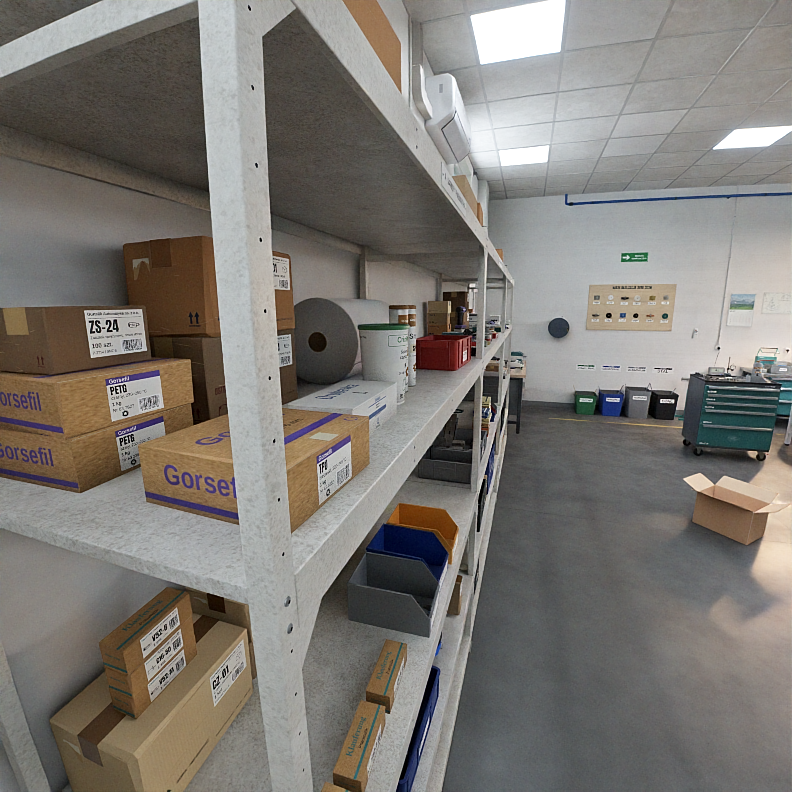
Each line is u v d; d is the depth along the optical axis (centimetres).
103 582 78.8
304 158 75.0
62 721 64.7
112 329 59.0
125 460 56.8
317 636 106.9
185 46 40.9
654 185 587.0
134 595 85.8
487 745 161.9
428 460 203.1
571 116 373.5
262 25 26.9
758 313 594.1
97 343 56.8
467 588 191.3
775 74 287.5
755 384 440.9
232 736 80.2
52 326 50.8
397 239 169.7
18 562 64.1
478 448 186.5
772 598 238.8
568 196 646.6
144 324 64.4
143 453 46.8
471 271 330.6
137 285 75.7
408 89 247.9
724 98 328.4
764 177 531.2
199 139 64.9
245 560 32.8
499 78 310.4
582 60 283.7
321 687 91.8
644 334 650.8
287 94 51.6
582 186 599.6
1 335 53.0
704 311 617.1
